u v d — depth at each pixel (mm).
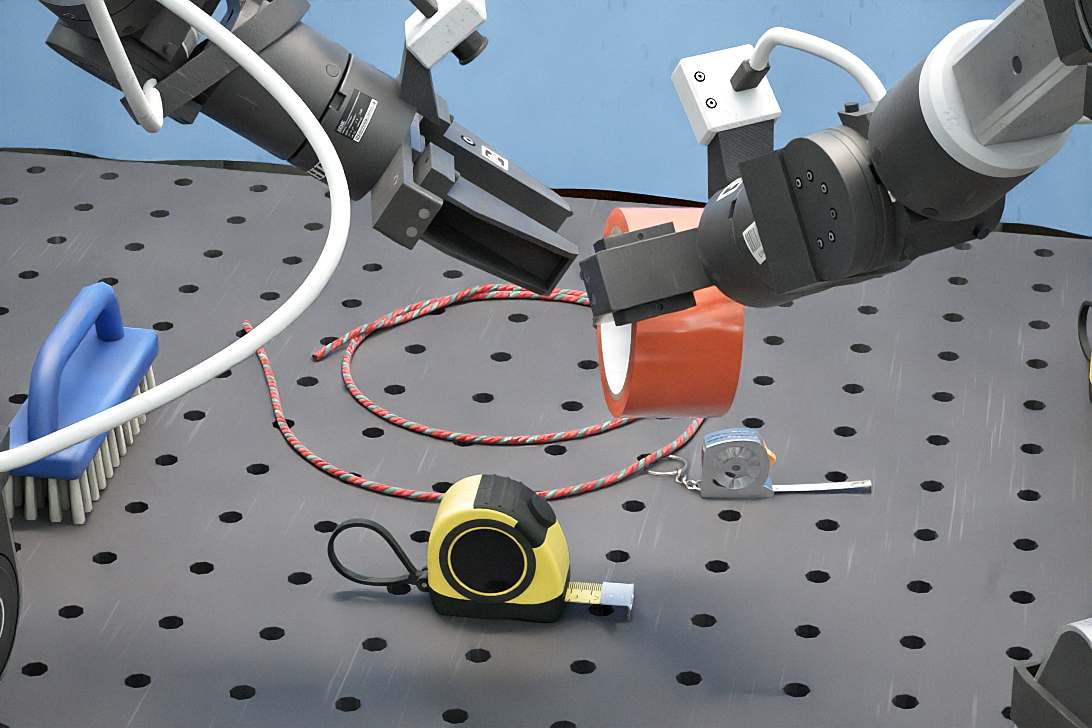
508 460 1515
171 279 1715
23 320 1663
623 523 1456
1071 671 950
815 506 1474
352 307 1695
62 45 1218
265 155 1876
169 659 1338
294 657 1341
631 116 1815
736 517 1470
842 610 1382
